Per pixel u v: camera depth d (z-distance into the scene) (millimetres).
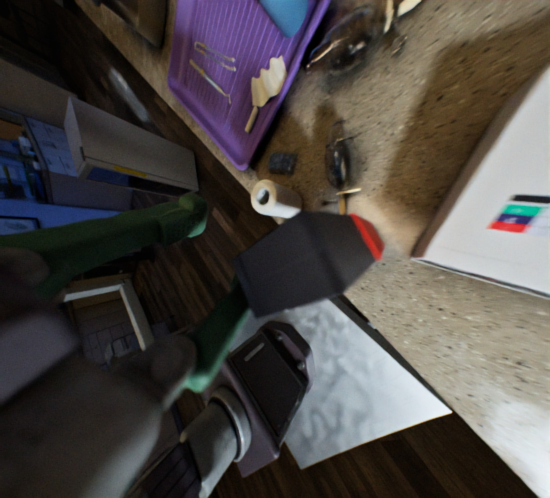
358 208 215
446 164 168
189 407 2852
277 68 247
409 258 191
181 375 56
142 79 2422
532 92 110
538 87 109
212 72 337
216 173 1772
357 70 202
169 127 2197
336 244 64
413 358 201
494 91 150
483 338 168
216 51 316
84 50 3564
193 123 399
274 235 66
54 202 2783
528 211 113
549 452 159
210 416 325
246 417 334
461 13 158
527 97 111
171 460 243
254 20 270
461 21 158
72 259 74
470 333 172
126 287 471
